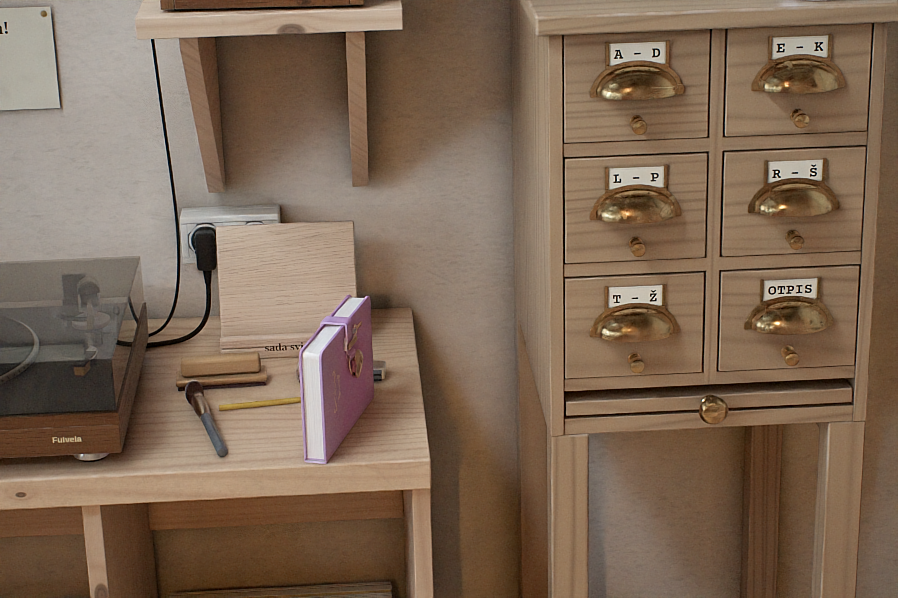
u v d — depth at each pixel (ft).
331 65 8.293
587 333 7.179
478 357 8.809
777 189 6.995
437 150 8.455
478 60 8.327
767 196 6.996
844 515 7.515
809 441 9.066
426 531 7.379
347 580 9.165
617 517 9.140
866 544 9.277
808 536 9.242
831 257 7.143
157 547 9.041
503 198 8.552
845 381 7.399
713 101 6.905
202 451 7.265
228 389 7.828
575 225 7.028
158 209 8.468
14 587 9.065
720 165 6.991
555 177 6.960
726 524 9.191
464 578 9.202
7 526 8.827
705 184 7.005
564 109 6.876
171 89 8.285
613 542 9.186
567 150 6.934
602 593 9.278
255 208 8.422
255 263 8.175
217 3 7.053
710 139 6.954
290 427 7.455
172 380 7.933
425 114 8.395
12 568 9.030
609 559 9.216
